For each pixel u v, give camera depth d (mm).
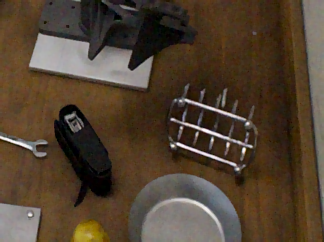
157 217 1027
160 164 1093
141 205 1022
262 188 1058
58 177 1090
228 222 1001
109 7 966
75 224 1042
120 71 1191
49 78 1205
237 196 1053
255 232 1017
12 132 1145
